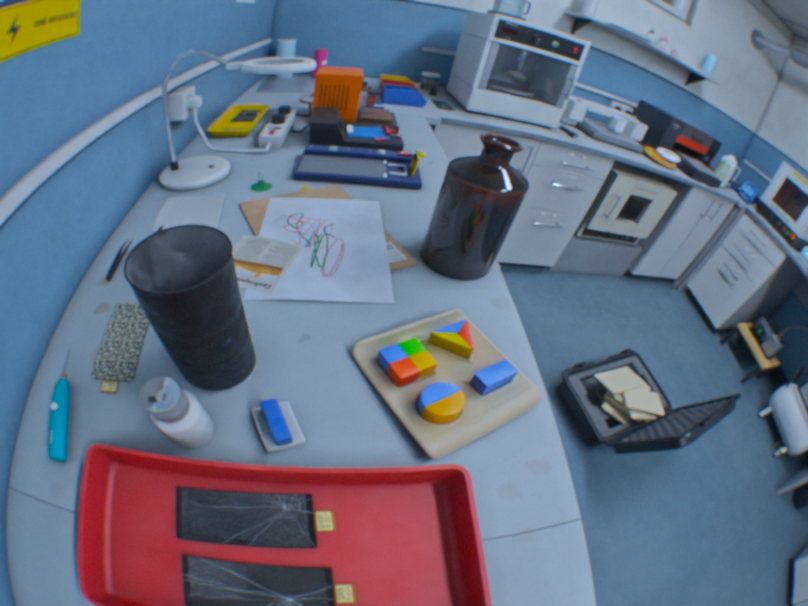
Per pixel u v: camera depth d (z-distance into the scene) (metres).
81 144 0.393
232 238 0.611
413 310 0.556
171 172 0.714
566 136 1.446
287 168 0.814
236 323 0.352
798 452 1.130
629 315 1.982
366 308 0.545
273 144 0.877
